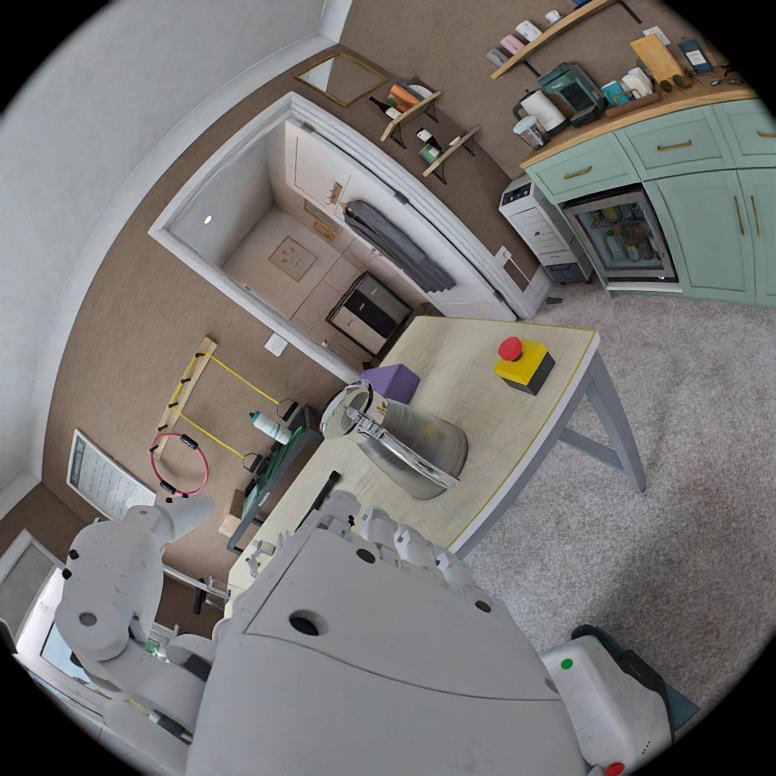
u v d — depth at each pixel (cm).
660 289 88.2
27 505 62.7
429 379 71.6
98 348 99.1
